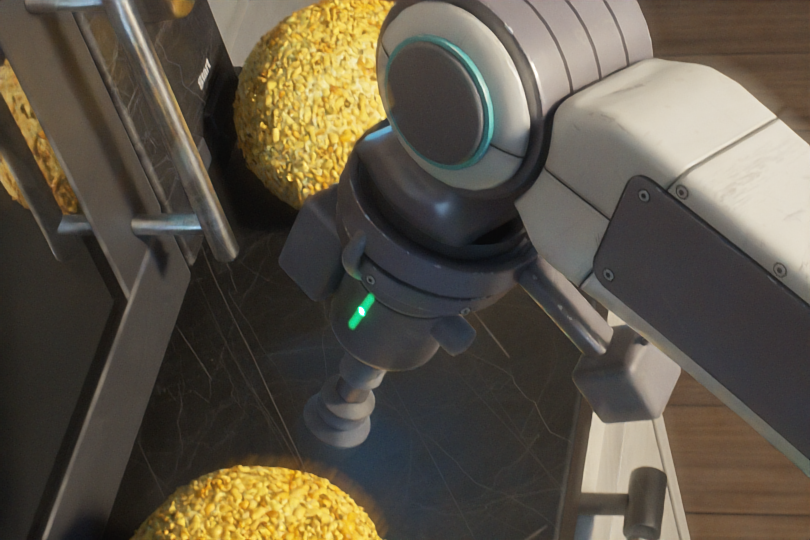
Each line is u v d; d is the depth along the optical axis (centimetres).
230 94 102.1
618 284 58.1
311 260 68.4
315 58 96.5
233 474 80.7
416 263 62.7
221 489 79.5
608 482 108.4
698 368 57.4
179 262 96.3
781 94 231.4
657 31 242.2
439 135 59.2
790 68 234.2
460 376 92.8
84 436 86.0
